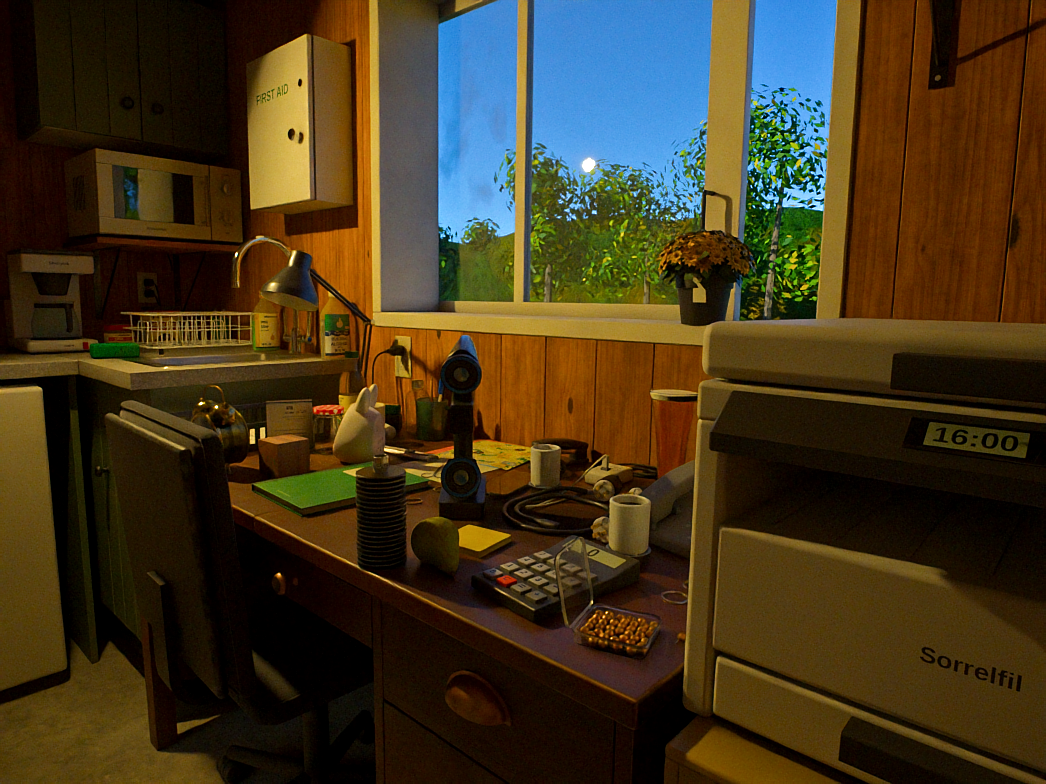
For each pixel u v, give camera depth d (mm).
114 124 2110
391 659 858
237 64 2333
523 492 1177
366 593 885
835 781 510
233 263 1888
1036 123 871
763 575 535
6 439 1679
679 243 1198
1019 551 501
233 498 1113
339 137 1871
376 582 811
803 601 515
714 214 1422
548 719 676
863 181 1021
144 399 1587
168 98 2221
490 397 1620
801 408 495
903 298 999
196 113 2293
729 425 514
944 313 964
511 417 1577
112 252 2408
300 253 1565
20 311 2054
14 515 1708
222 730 1655
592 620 687
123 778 1477
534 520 999
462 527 962
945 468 412
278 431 1439
